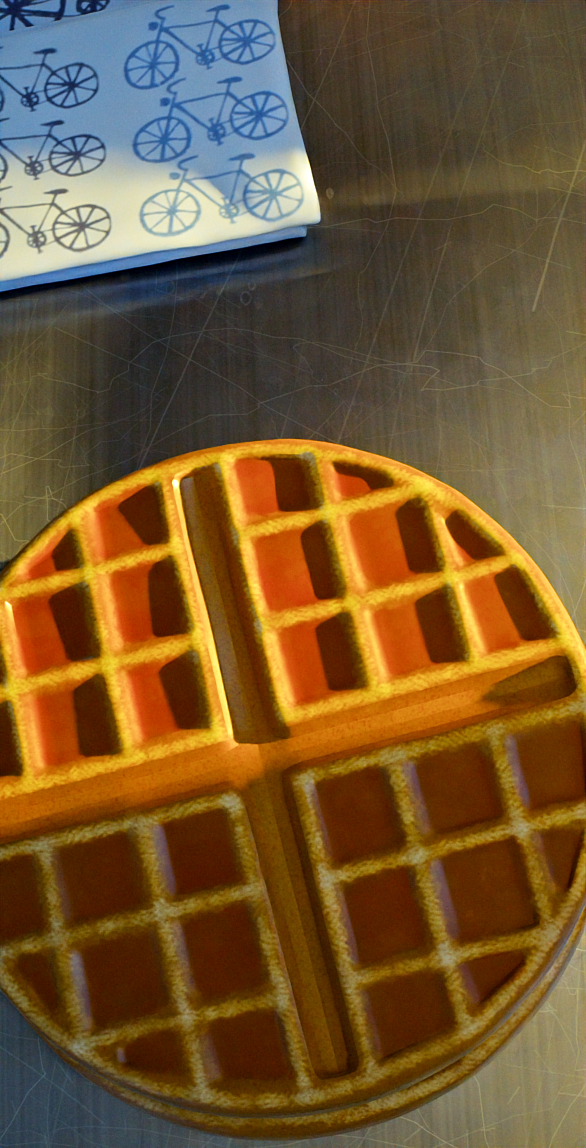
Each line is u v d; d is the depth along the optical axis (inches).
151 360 16.94
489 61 17.87
